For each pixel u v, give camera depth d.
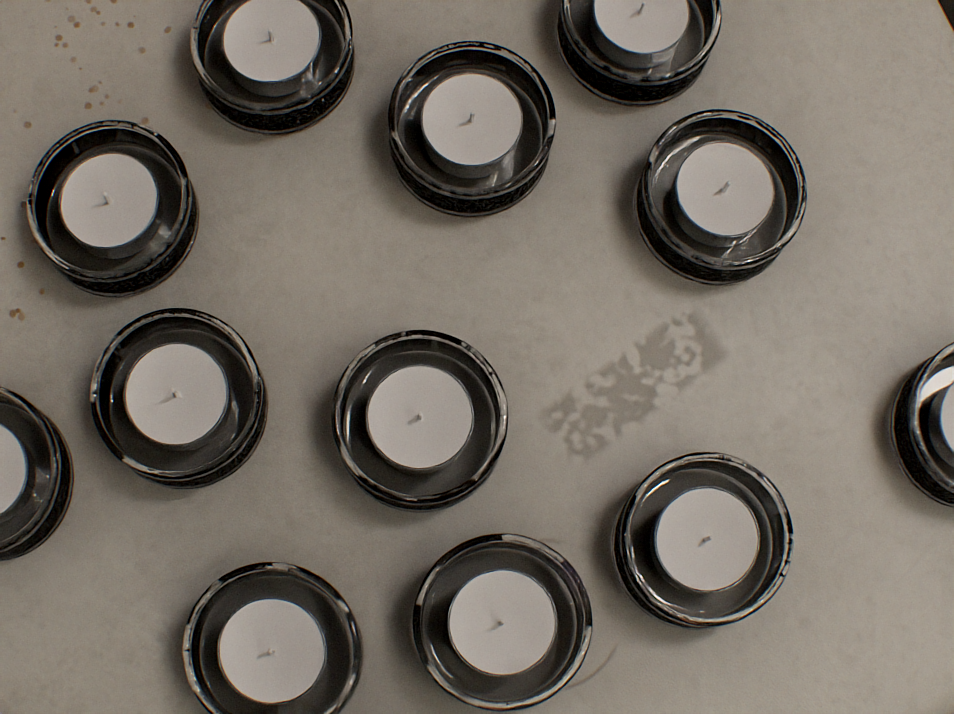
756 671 0.571
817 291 0.605
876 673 0.572
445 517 0.580
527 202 0.608
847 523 0.585
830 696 0.570
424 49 0.620
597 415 0.590
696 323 0.600
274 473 0.581
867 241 0.610
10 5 0.618
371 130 0.612
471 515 0.580
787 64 0.626
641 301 0.601
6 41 0.615
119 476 0.578
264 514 0.577
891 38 0.631
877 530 0.585
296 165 0.607
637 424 0.590
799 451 0.590
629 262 0.604
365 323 0.595
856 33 0.630
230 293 0.595
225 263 0.598
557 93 0.618
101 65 0.614
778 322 0.601
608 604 0.575
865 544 0.583
